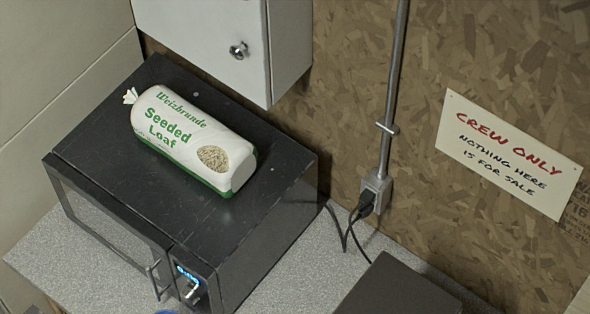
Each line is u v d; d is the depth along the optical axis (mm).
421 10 1659
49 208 2495
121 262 2353
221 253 2043
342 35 1873
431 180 2054
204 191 2121
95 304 2297
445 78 1757
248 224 2077
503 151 1794
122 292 2312
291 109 2234
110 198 2116
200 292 2103
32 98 2178
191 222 2081
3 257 2363
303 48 1938
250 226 2075
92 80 2339
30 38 2057
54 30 2110
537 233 1933
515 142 1749
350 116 2080
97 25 2233
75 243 2381
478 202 1994
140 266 2281
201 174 2069
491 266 2156
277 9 1744
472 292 2310
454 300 1939
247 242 2086
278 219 2175
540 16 1481
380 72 1881
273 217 2139
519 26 1528
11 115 2148
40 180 2388
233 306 2245
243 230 2070
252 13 1718
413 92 1857
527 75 1602
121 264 2351
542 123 1668
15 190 2321
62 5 2086
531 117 1676
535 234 1941
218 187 2058
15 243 2450
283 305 2291
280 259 2353
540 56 1547
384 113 1942
